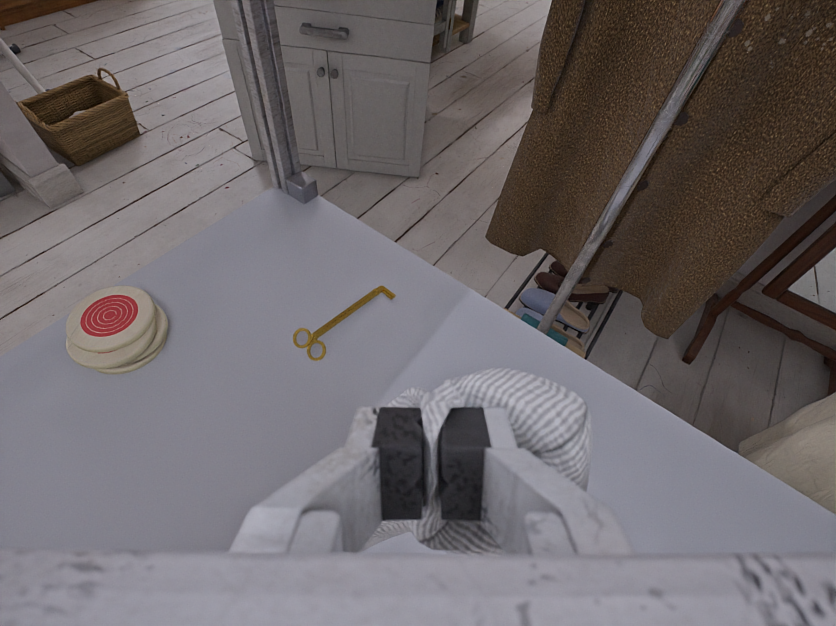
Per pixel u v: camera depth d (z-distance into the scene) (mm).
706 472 560
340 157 1917
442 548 95
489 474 80
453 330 649
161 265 665
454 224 1836
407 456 81
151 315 549
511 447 80
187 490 486
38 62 2246
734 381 1515
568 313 1448
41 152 1553
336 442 535
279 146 703
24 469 481
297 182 754
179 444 514
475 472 82
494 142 2225
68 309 1414
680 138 741
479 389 96
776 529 526
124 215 1679
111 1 2734
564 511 63
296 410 553
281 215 754
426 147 2139
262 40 577
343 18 1467
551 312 876
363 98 1693
